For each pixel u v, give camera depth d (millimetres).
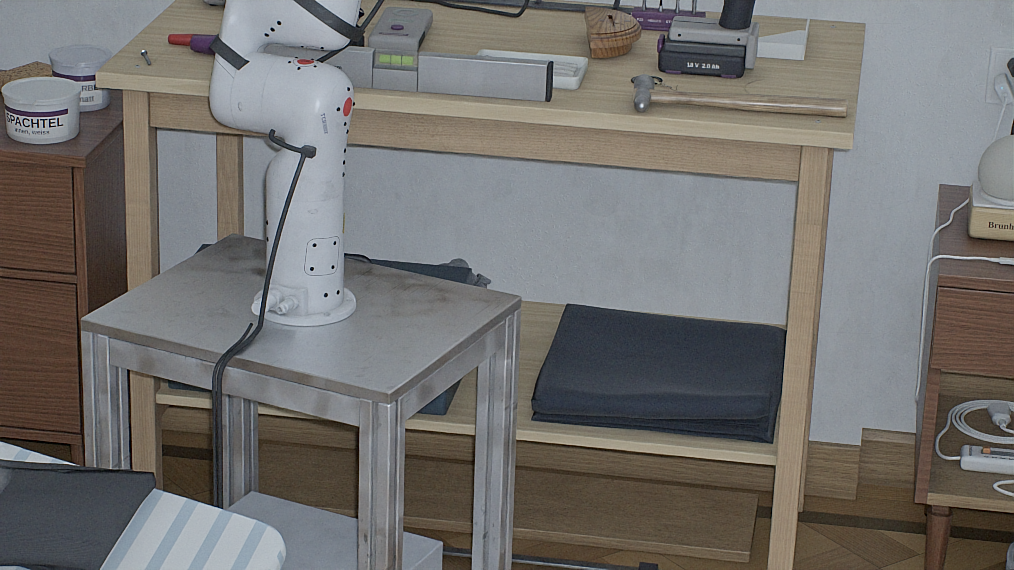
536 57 3375
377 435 2872
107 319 3008
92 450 3069
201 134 3903
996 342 3421
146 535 1832
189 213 3956
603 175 3818
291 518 3265
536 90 3229
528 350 3673
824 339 3857
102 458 3066
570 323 3655
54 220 3577
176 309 3044
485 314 3061
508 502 3215
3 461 1908
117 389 3050
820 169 3198
